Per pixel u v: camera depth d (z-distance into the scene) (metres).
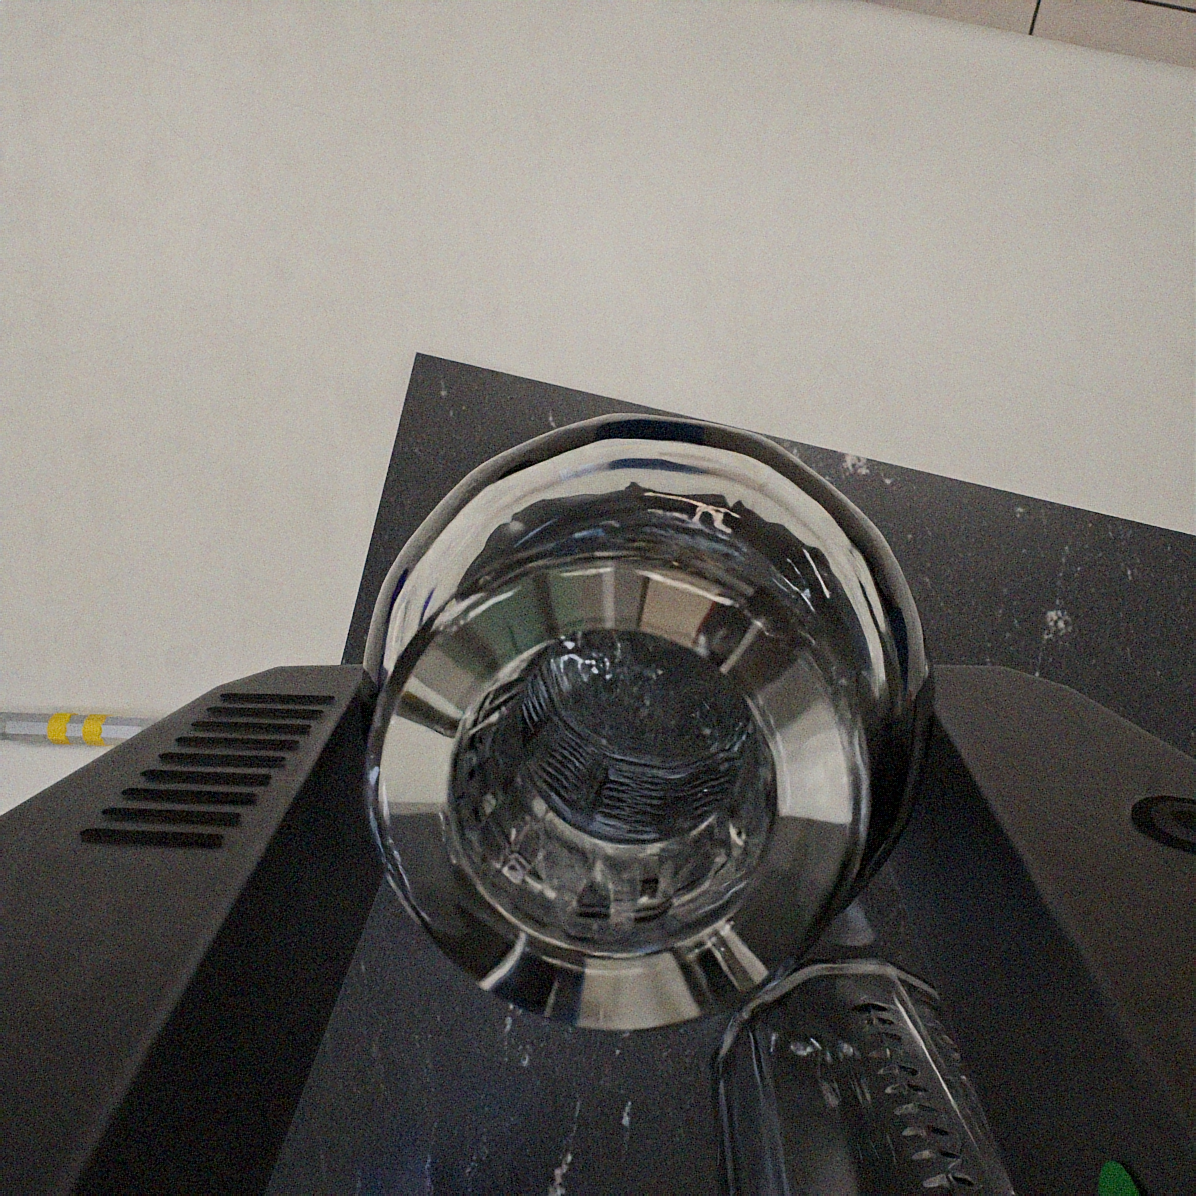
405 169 0.221
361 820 0.109
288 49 0.223
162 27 0.225
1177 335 0.209
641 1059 0.216
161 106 0.226
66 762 0.229
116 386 0.227
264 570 0.225
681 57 0.216
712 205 0.216
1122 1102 0.062
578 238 0.218
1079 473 0.211
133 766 0.093
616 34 0.217
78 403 0.228
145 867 0.078
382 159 0.222
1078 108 0.210
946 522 0.210
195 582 0.226
